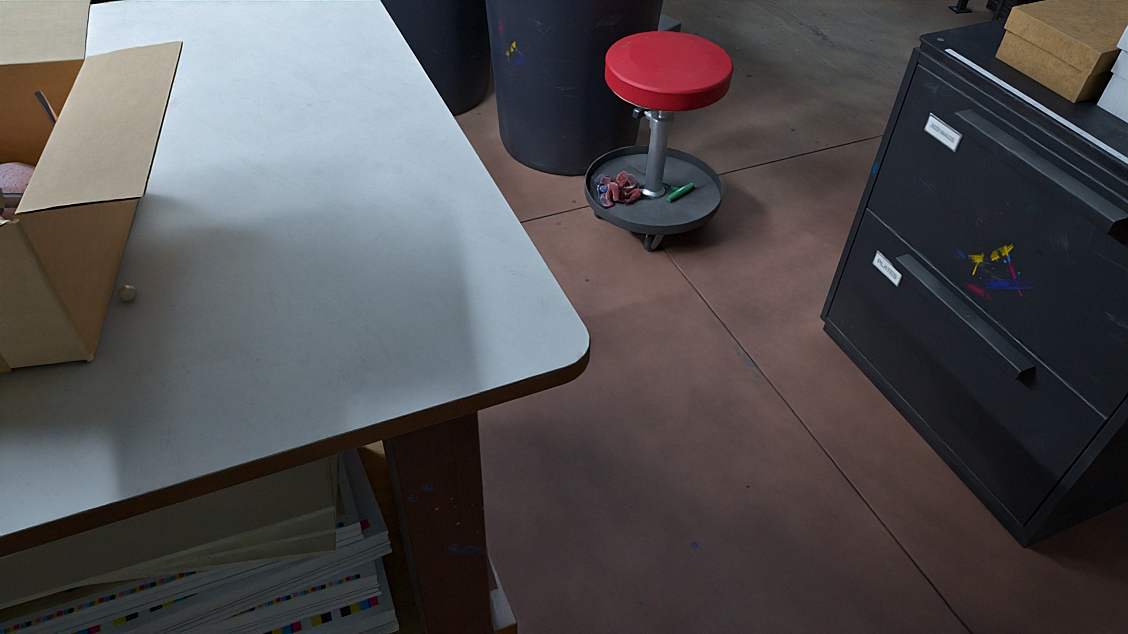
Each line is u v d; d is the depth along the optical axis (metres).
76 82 0.684
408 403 0.631
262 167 0.855
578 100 2.278
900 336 1.745
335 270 0.741
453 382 0.647
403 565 1.163
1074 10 1.378
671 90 1.889
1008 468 1.560
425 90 0.976
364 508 0.982
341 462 0.987
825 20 3.304
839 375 1.923
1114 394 1.312
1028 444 1.500
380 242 0.770
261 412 0.622
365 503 0.987
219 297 0.712
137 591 0.865
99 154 0.601
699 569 1.559
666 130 2.106
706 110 2.780
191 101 0.948
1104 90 1.312
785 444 1.775
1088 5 1.393
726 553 1.584
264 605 0.945
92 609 0.854
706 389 1.884
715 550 1.589
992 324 1.506
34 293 0.598
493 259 0.756
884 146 1.644
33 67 0.716
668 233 2.137
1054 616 1.505
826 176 2.511
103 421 0.613
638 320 2.042
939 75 1.472
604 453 1.749
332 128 0.912
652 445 1.767
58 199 0.564
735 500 1.671
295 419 0.618
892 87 2.919
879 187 1.688
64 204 0.559
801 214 2.370
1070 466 1.429
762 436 1.790
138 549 0.873
